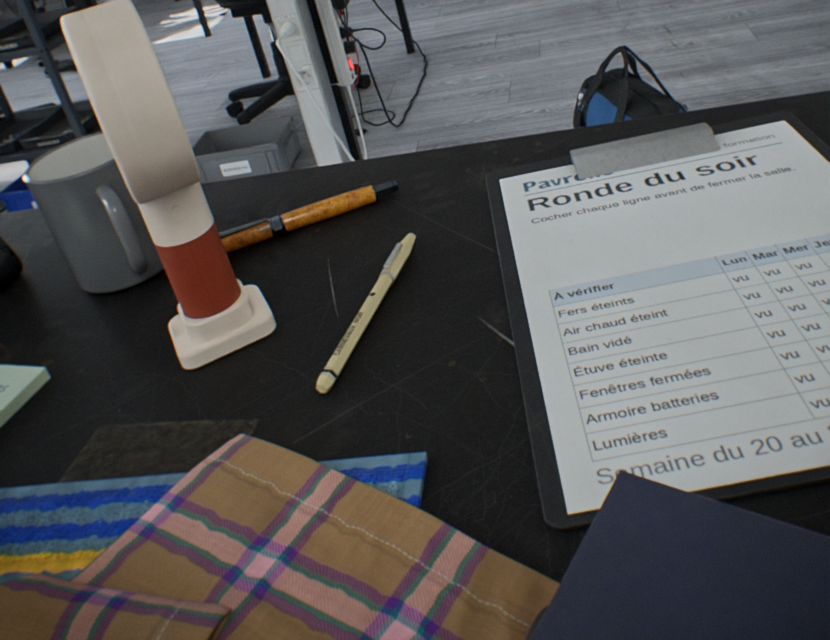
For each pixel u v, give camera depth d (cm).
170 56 415.0
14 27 248.4
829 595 24.0
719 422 35.6
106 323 54.2
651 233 49.7
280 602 31.9
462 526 34.0
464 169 63.6
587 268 47.9
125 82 39.1
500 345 43.9
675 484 33.2
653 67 270.1
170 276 47.1
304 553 33.7
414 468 36.9
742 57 262.2
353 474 37.3
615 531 27.4
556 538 32.6
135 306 55.4
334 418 41.4
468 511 34.6
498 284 48.9
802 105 61.5
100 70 38.9
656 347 40.7
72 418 45.9
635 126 64.2
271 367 46.3
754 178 52.9
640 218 51.5
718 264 45.6
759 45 268.2
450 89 290.7
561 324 43.8
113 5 41.6
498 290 48.4
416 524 33.8
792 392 36.3
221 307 47.9
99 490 39.7
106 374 49.0
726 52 268.6
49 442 44.4
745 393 36.8
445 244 54.2
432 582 31.4
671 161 57.2
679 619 24.3
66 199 53.9
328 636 30.1
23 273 63.3
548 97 265.7
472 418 39.4
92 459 42.4
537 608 29.9
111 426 44.5
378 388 42.8
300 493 36.6
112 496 39.2
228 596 32.6
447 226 56.3
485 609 30.2
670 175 55.5
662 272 46.0
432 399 41.2
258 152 247.7
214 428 42.6
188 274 46.6
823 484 32.3
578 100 219.7
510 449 37.2
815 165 52.8
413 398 41.6
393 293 50.4
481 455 37.2
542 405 38.8
